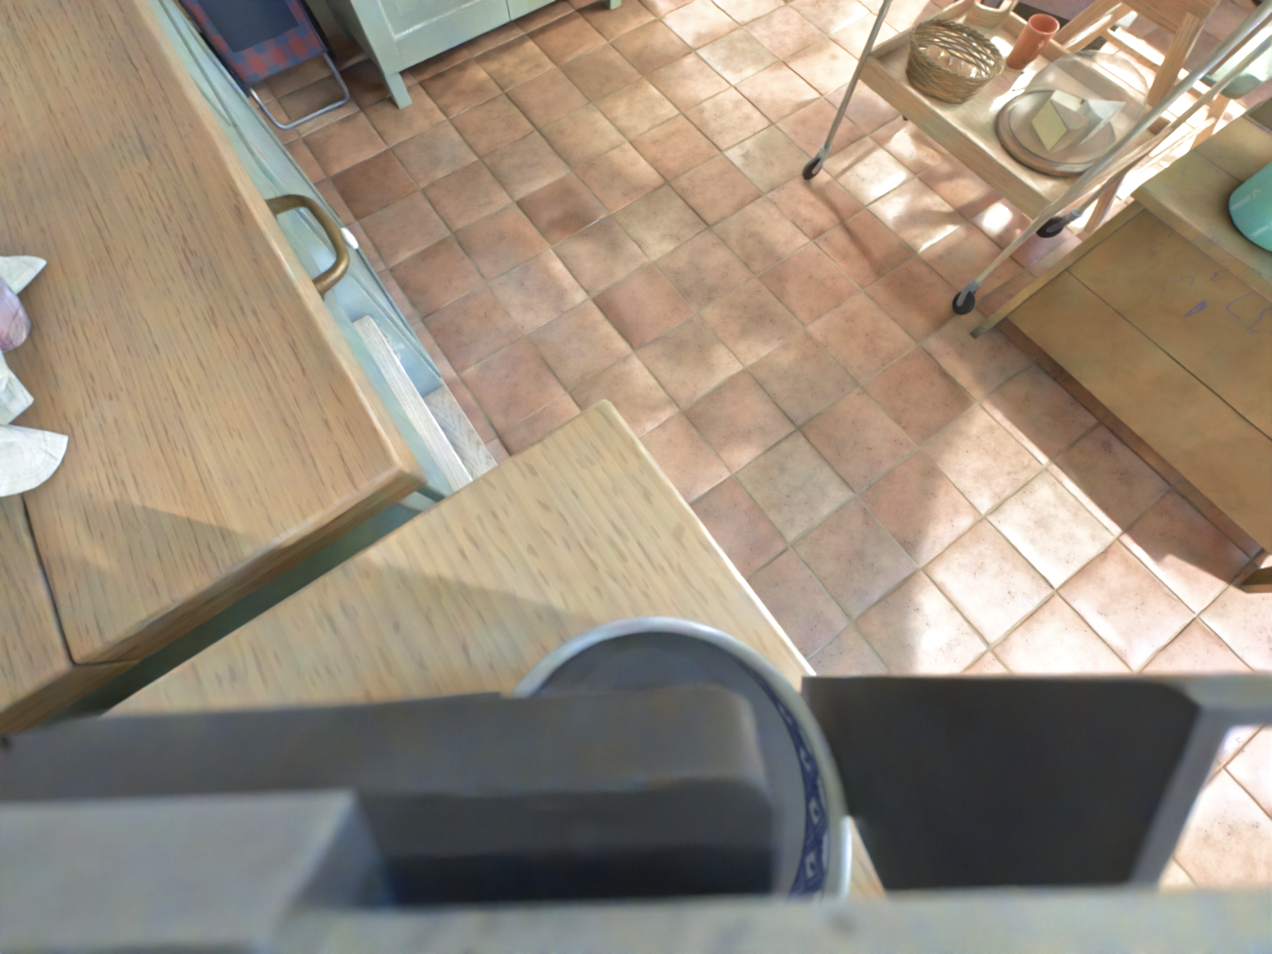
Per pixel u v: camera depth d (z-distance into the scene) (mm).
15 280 235
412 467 225
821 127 1465
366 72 1565
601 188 1400
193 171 266
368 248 1343
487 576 176
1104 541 1067
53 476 212
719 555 178
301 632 171
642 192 1394
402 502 266
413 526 182
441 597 174
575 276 1306
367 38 1314
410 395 752
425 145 1461
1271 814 906
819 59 1557
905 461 1131
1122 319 941
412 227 1366
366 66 1574
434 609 173
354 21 1324
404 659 168
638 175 1414
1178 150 1419
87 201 260
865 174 1405
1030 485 1109
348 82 1551
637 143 1454
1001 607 1027
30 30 305
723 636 105
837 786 96
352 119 1499
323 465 212
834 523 1088
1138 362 959
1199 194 784
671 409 1179
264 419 219
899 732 72
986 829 54
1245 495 935
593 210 1375
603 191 1396
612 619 171
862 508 1098
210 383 225
